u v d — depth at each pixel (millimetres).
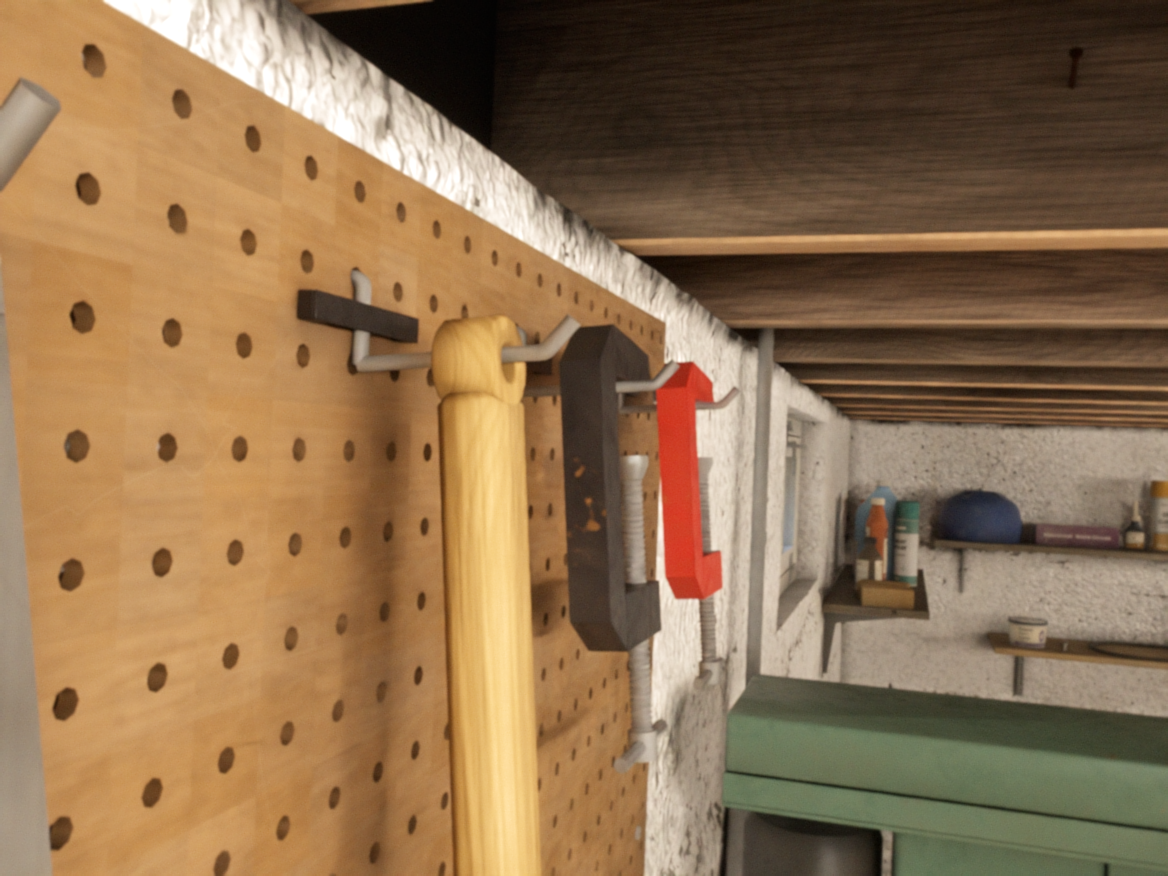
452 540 270
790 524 2358
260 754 260
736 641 1255
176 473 226
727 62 655
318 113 329
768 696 861
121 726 213
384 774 323
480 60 704
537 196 528
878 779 764
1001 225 603
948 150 613
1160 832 707
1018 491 3318
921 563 3401
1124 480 3226
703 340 971
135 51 210
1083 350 1317
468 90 687
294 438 269
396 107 381
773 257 1035
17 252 184
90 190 203
